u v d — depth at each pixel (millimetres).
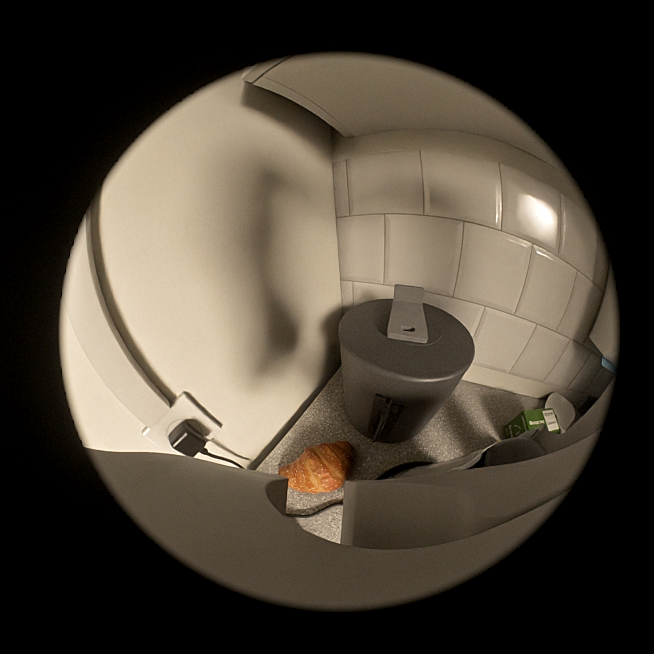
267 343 224
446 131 76
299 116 92
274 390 256
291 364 285
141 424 57
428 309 240
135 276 53
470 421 229
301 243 231
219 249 125
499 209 118
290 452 228
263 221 159
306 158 160
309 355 332
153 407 68
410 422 177
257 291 188
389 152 154
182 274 97
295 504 145
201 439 109
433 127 80
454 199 158
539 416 111
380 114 80
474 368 297
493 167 75
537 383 186
